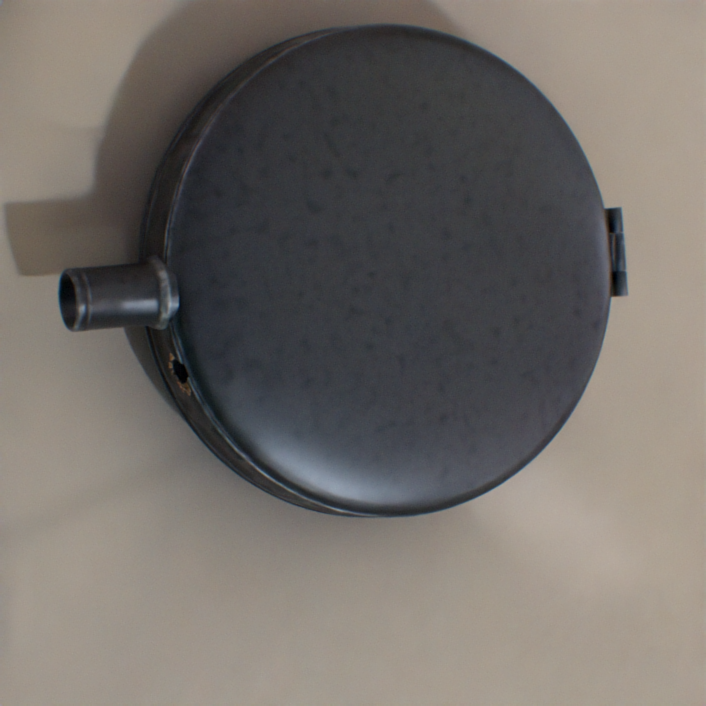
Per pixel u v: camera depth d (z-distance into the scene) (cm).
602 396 20.9
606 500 21.0
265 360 17.9
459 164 18.7
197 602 19.0
